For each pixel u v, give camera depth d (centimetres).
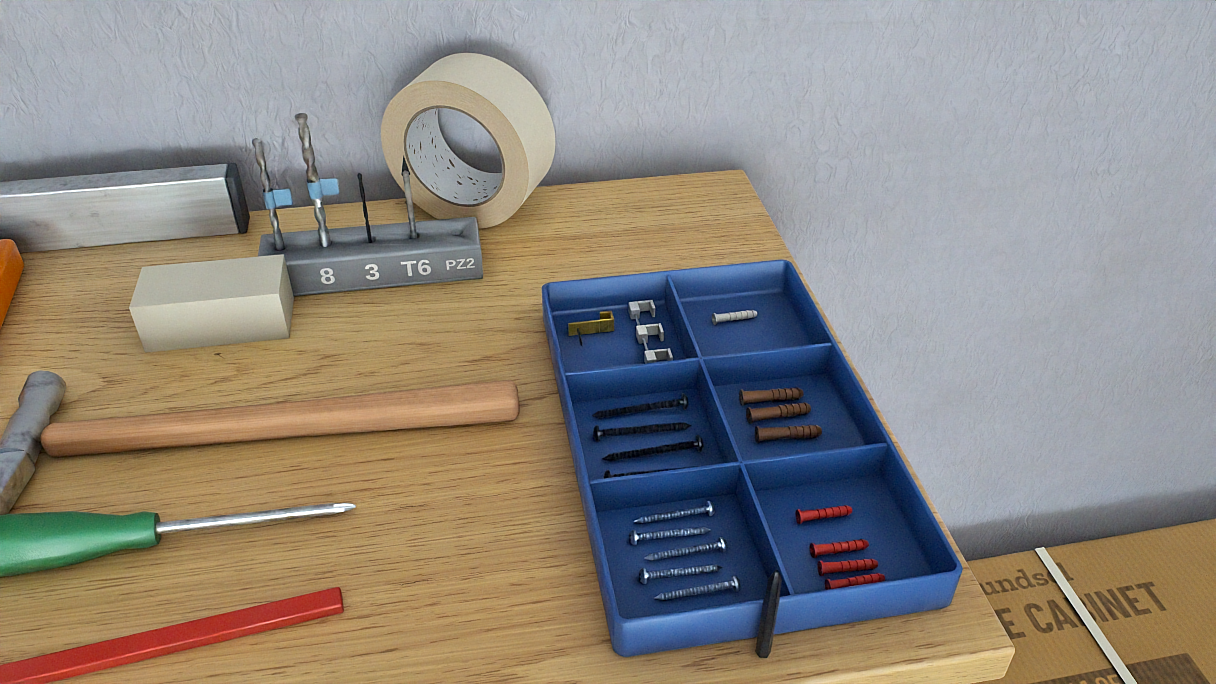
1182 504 130.6
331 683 46.7
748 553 52.3
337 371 63.8
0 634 48.6
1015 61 85.7
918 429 112.5
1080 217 97.7
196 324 64.5
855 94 85.0
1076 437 118.3
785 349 61.6
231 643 48.3
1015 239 97.9
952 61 84.7
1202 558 118.4
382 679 46.8
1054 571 116.6
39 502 55.2
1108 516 129.3
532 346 65.9
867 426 57.8
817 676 47.1
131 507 54.9
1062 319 105.8
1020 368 109.3
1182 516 132.3
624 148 84.3
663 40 79.0
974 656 48.0
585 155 84.1
